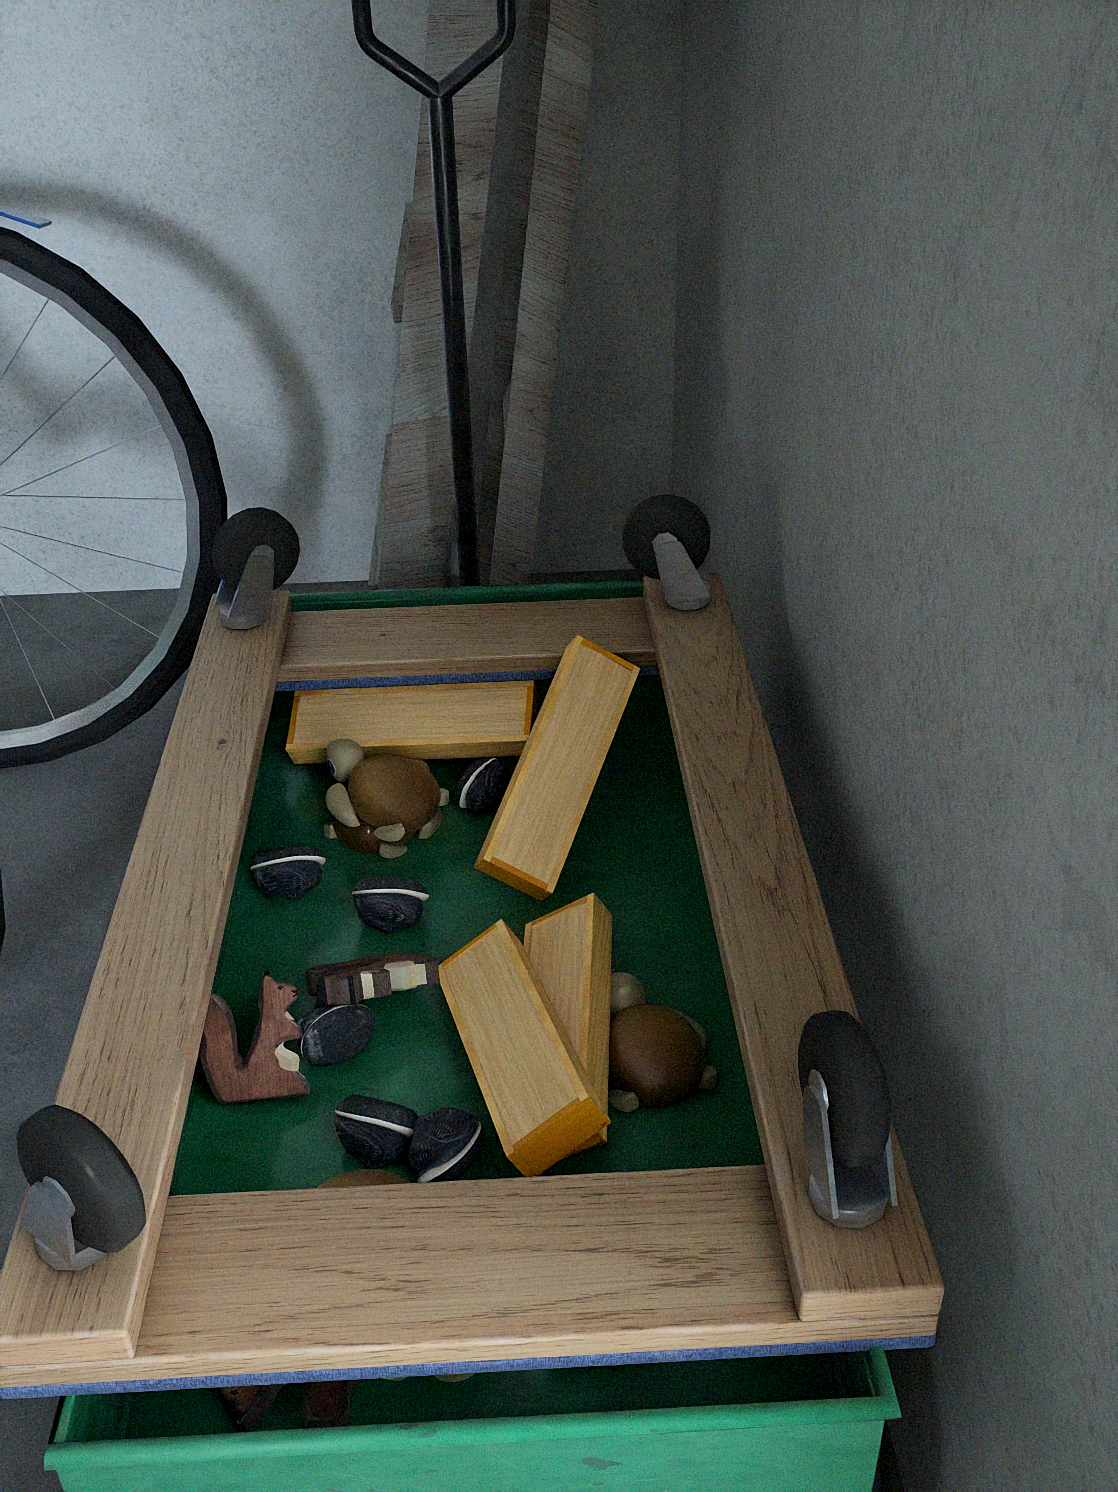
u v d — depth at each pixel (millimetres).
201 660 1216
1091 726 646
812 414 1187
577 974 1027
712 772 1063
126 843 1704
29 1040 1439
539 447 1520
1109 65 597
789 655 1329
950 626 844
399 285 1484
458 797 1252
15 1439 1091
